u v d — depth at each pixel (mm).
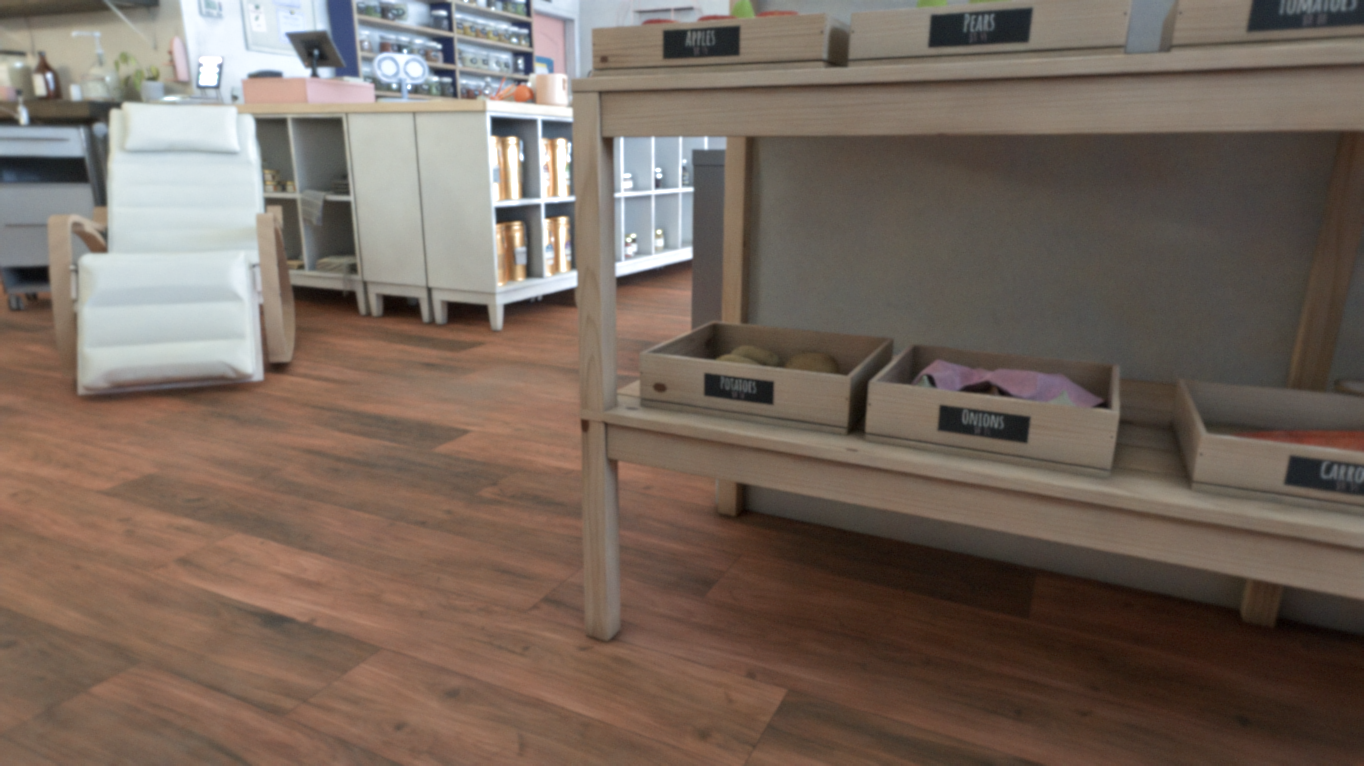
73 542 1740
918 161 1582
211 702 1239
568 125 4217
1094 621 1468
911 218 1611
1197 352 1457
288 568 1633
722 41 1082
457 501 1948
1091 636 1423
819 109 1039
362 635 1408
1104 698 1262
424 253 3856
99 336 2711
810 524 1839
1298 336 1359
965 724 1200
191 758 1127
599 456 1305
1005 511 1055
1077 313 1524
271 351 3016
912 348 1344
